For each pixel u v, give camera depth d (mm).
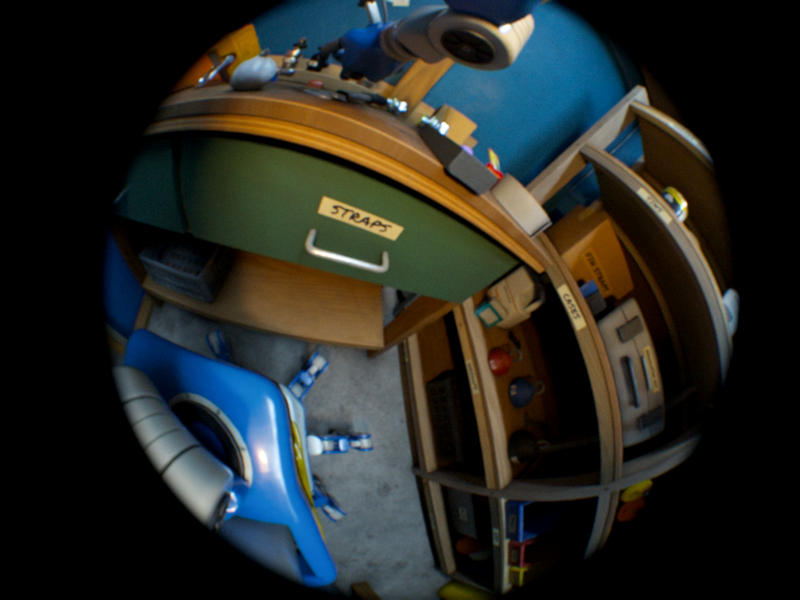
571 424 491
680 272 130
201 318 423
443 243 271
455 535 324
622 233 450
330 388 692
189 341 336
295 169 138
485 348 611
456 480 444
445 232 253
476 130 545
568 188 771
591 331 295
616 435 146
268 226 185
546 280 606
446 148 149
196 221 121
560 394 600
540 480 266
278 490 74
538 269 319
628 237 421
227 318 399
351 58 78
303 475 207
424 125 232
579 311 331
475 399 517
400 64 100
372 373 851
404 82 298
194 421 52
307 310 621
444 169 148
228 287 441
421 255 287
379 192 187
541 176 458
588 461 320
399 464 629
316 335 596
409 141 143
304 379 467
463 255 299
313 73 164
